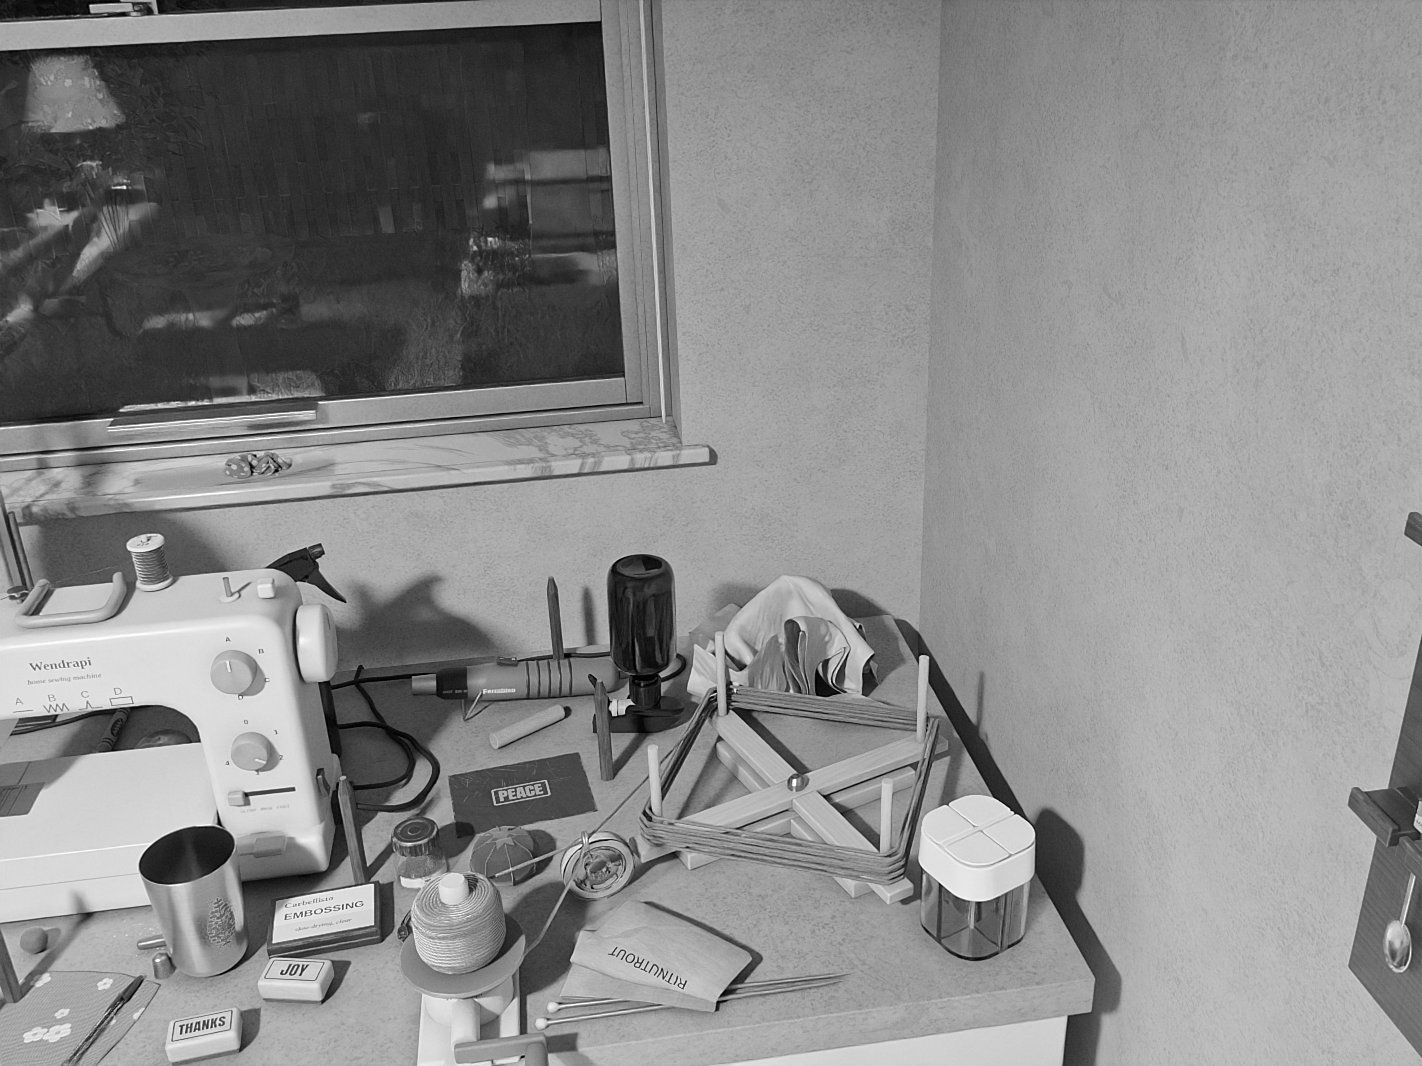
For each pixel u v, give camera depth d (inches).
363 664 64.57
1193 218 36.20
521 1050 39.79
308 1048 41.74
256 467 60.77
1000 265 51.44
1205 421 36.60
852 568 66.25
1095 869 47.58
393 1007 43.18
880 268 59.93
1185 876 40.46
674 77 55.19
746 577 65.60
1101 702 45.63
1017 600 53.09
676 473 62.71
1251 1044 37.32
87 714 59.73
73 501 58.54
